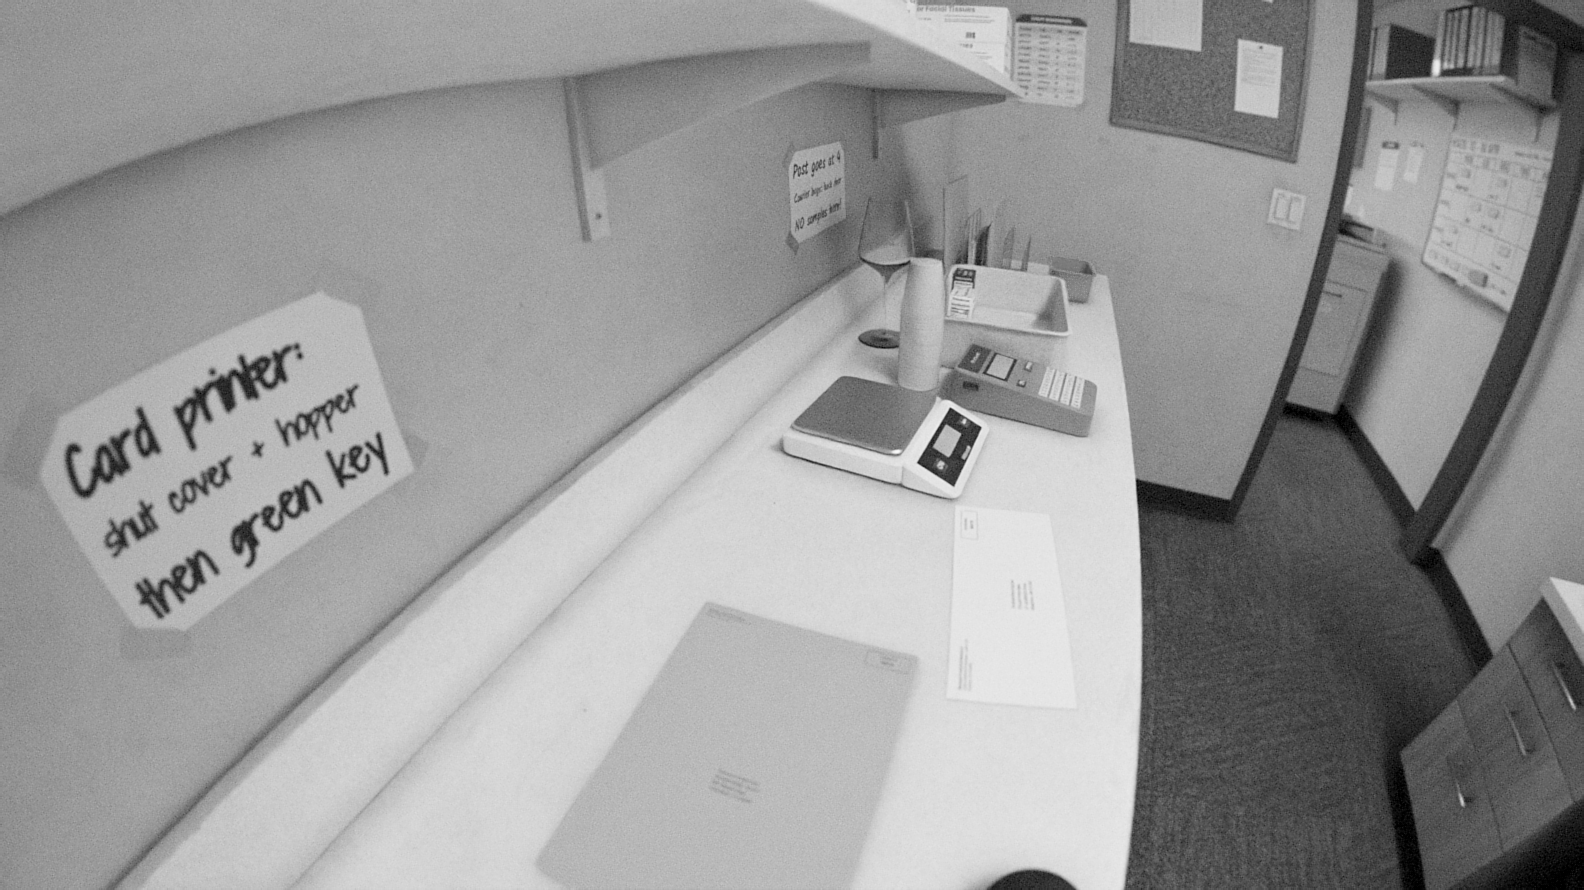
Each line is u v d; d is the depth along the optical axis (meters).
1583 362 0.761
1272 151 1.228
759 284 0.762
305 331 0.253
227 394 0.213
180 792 0.175
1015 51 1.435
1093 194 1.559
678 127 0.378
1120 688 0.393
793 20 0.220
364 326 0.290
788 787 0.337
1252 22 1.075
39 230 0.099
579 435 0.506
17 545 0.102
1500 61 0.801
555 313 0.447
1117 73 1.333
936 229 1.693
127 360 0.156
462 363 0.371
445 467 0.373
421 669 0.341
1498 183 1.117
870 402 0.715
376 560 0.325
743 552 0.546
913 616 0.474
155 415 0.174
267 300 0.227
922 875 0.287
